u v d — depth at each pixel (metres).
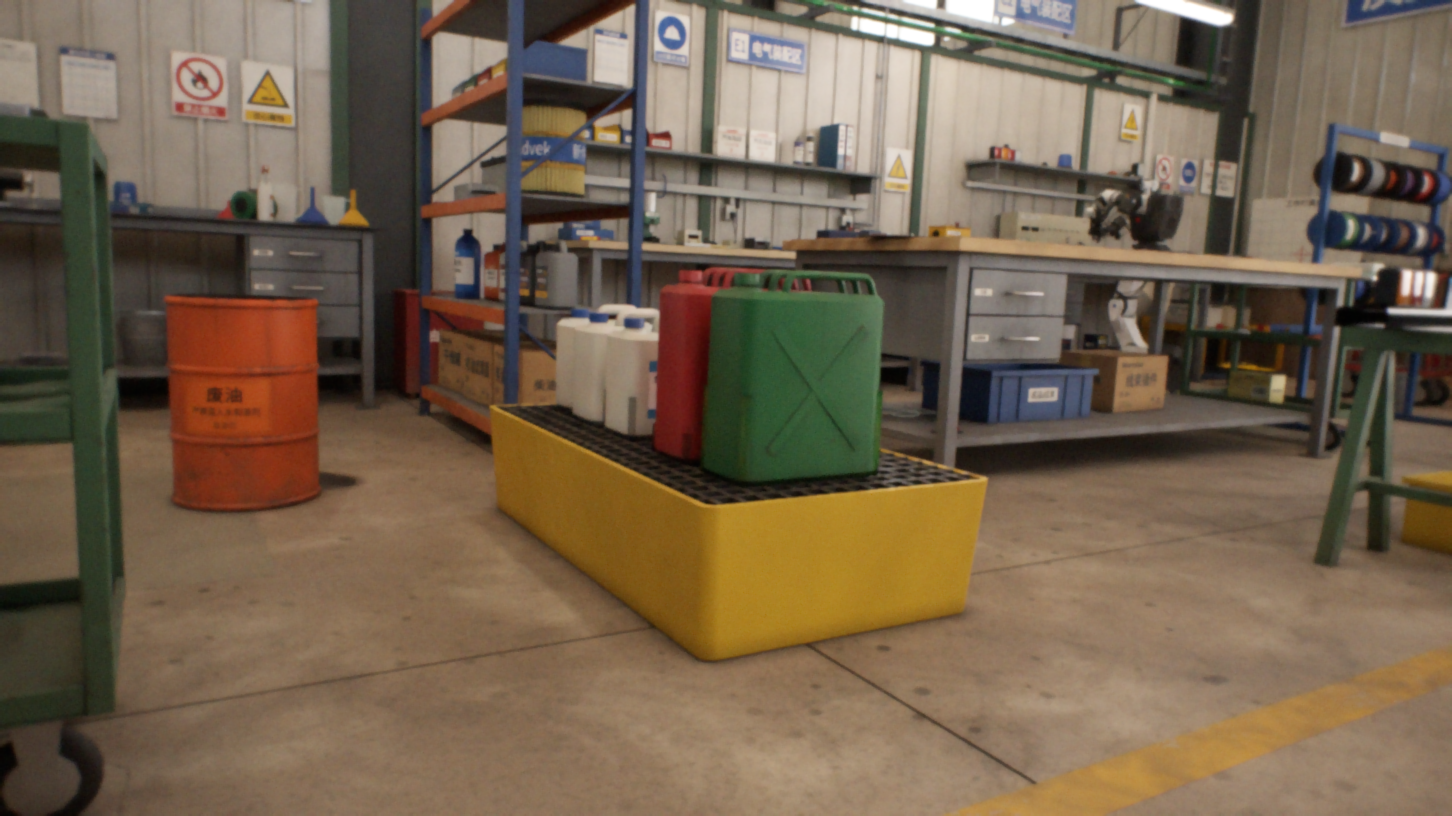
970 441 3.266
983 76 7.193
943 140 7.100
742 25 6.125
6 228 4.365
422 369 4.397
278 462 2.675
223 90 4.708
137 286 4.653
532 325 5.691
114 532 1.486
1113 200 6.536
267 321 2.607
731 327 1.834
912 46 6.812
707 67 6.019
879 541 1.902
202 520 2.536
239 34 4.725
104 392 1.209
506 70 3.460
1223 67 8.878
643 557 1.927
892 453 2.280
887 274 3.439
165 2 4.553
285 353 2.656
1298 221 8.560
